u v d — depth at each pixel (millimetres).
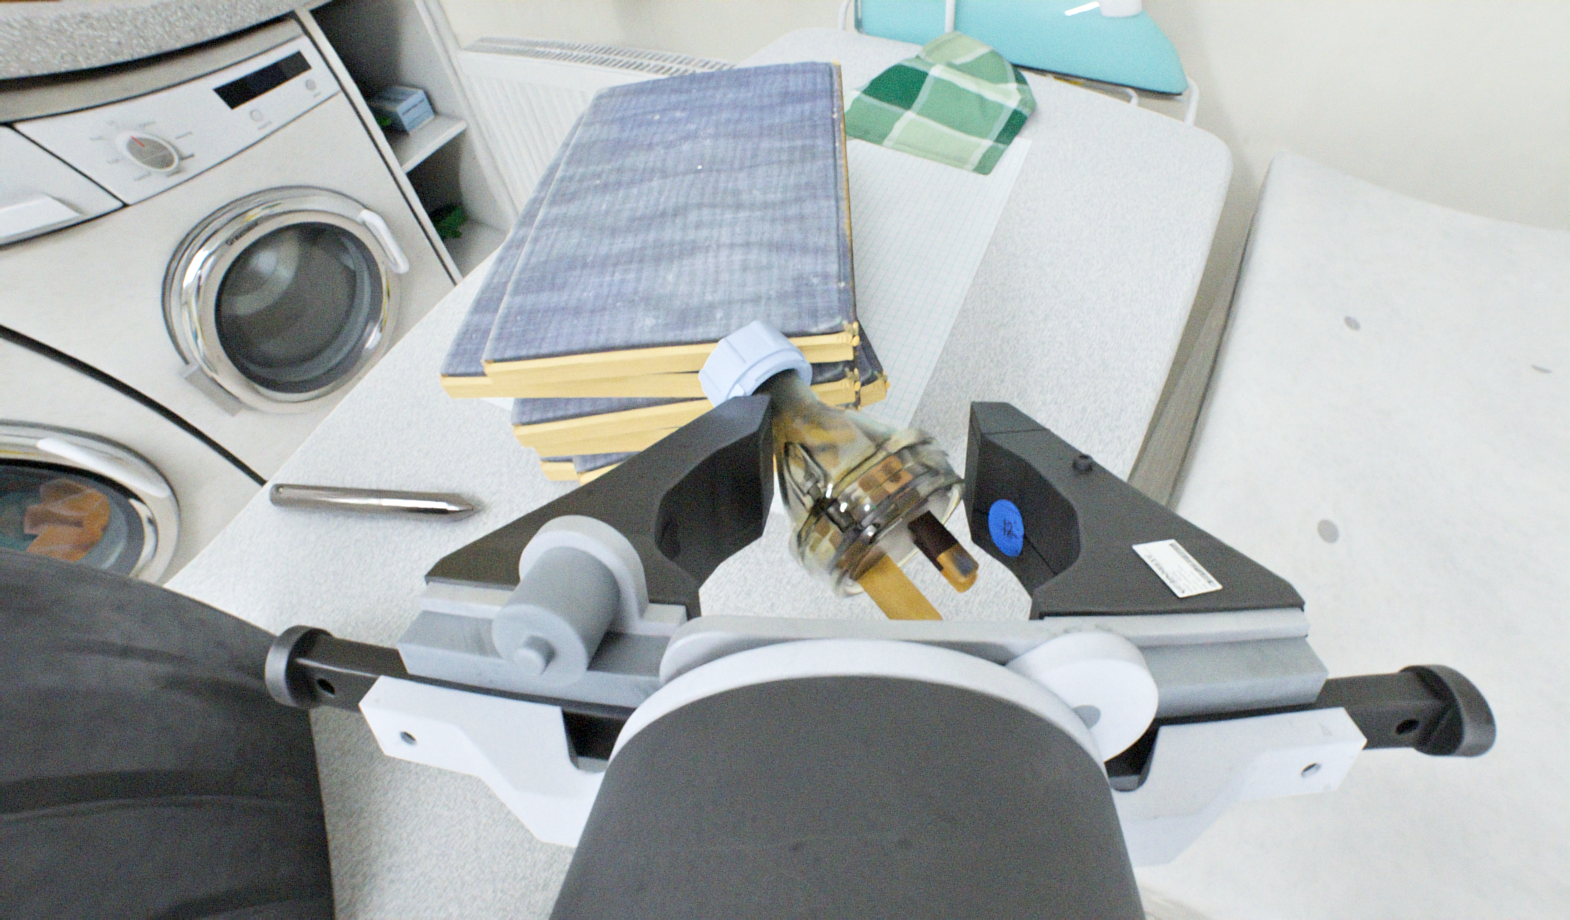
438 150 1434
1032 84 451
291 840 192
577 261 242
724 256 235
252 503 299
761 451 146
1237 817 217
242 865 173
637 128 293
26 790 144
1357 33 437
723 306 221
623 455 261
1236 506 290
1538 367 319
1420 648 241
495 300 256
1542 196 448
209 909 161
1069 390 297
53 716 153
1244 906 200
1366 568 265
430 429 314
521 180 1213
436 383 331
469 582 91
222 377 975
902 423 294
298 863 190
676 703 59
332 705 86
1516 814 206
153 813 160
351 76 1387
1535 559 257
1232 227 640
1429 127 452
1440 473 287
